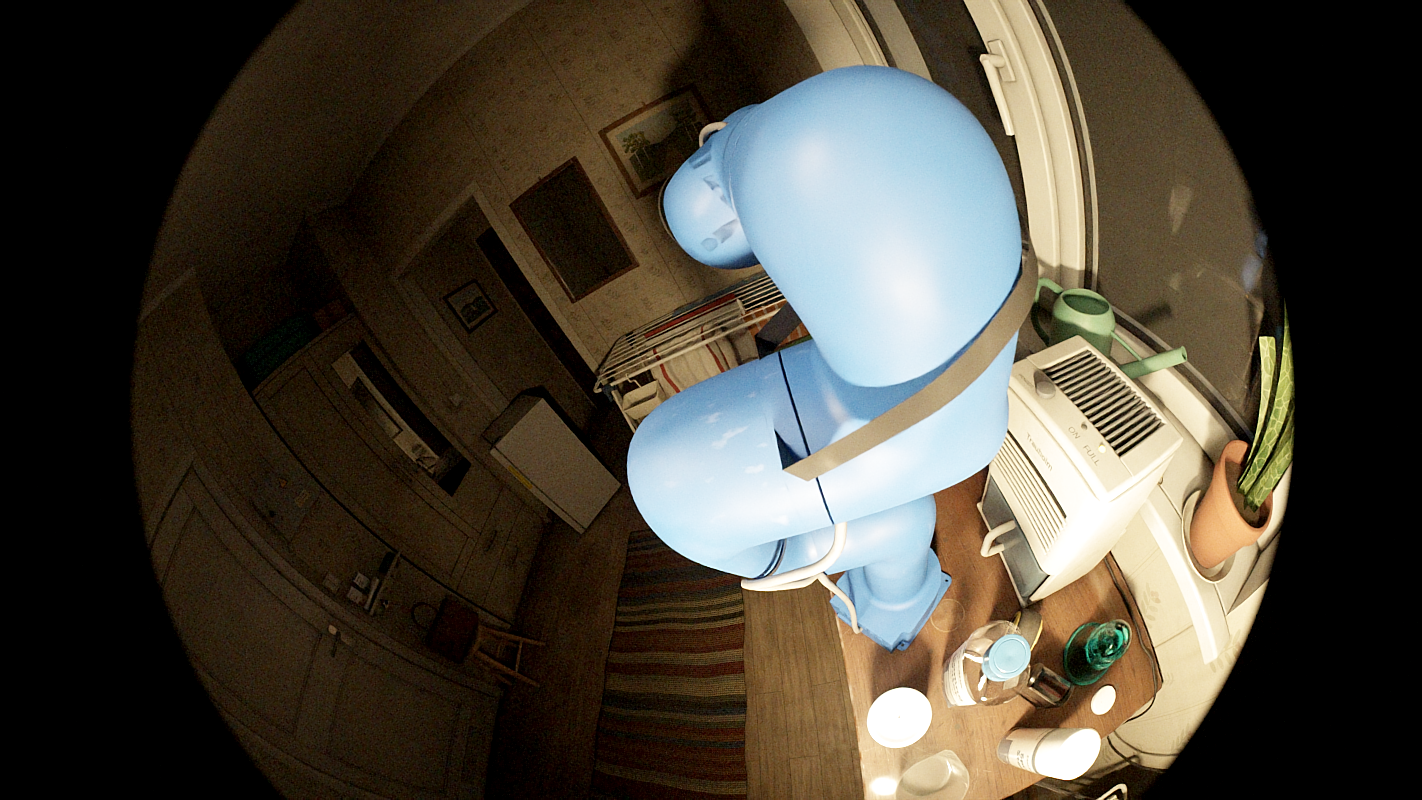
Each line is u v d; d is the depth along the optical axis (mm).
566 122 1171
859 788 575
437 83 877
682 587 1522
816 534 271
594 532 2098
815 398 111
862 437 88
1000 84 236
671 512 129
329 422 1041
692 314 1566
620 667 1283
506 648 1513
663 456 129
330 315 1130
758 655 1129
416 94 864
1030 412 240
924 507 248
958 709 247
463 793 661
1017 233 54
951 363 70
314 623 591
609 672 1275
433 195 1278
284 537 603
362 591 911
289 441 785
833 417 107
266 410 675
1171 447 108
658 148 1281
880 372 80
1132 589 187
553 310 1752
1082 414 192
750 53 872
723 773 775
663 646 1308
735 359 1486
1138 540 192
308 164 589
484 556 1728
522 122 1136
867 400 92
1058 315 289
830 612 1145
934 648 328
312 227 919
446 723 909
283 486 656
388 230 1336
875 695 319
